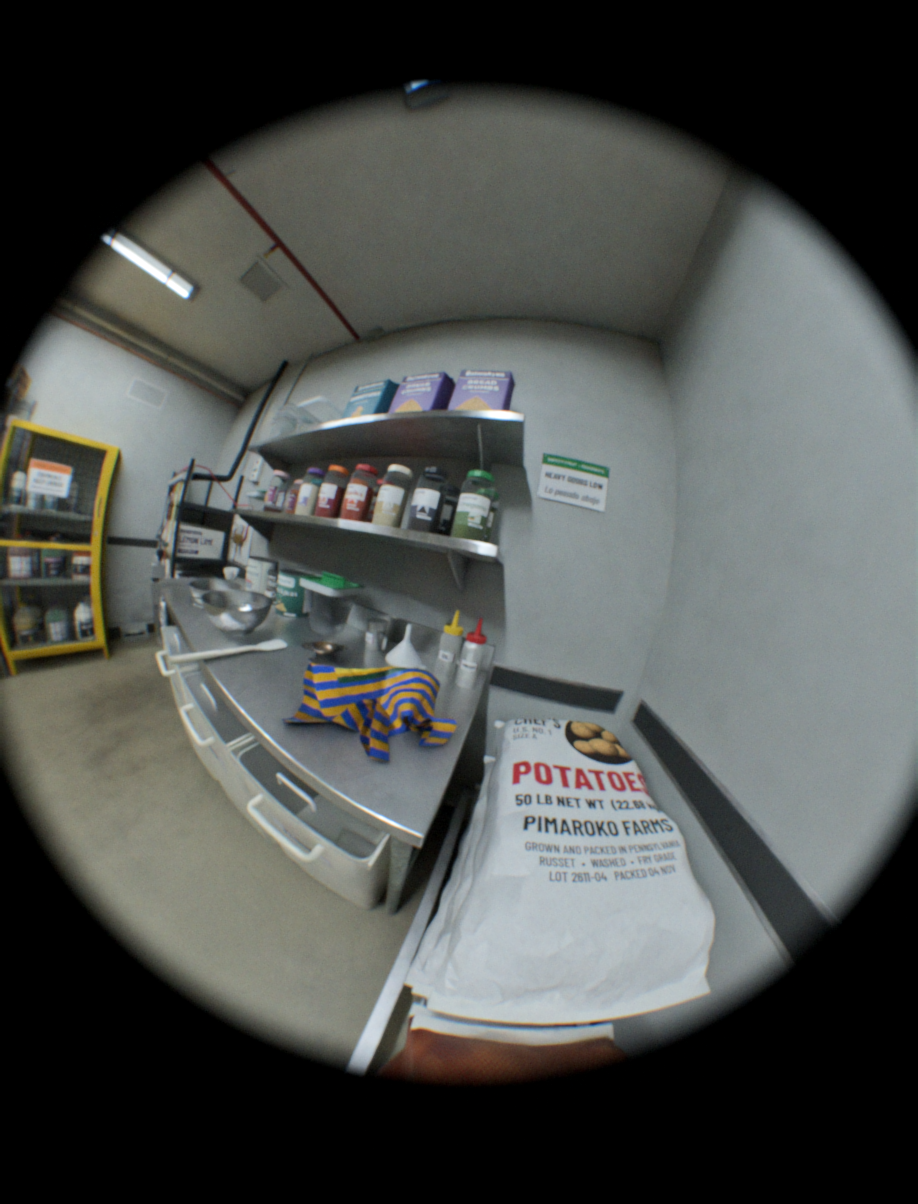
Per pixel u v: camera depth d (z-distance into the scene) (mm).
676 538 597
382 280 527
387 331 840
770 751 124
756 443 227
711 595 403
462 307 721
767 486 221
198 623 407
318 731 300
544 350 689
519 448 609
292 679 406
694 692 376
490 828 264
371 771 261
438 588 798
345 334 891
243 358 842
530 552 728
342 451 815
